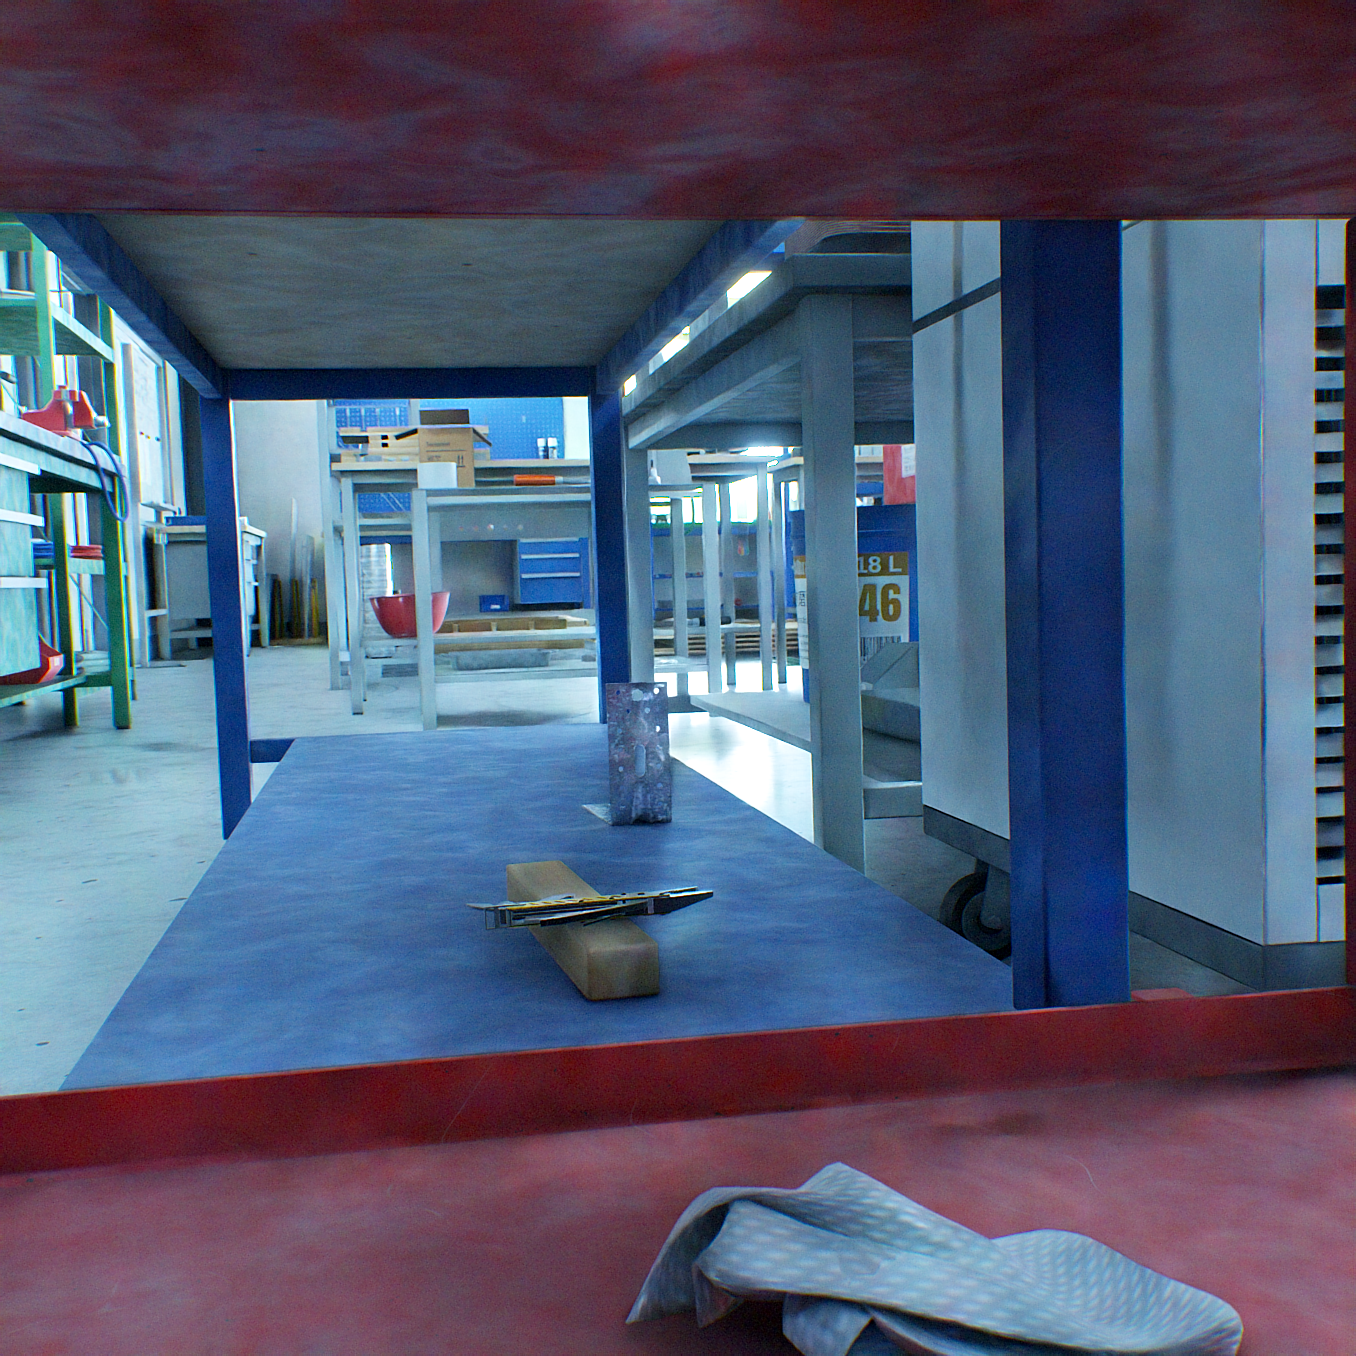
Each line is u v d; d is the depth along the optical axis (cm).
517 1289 58.8
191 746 434.8
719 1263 52.0
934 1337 51.2
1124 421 123.4
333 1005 95.5
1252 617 106.2
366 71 51.3
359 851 150.3
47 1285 60.8
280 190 66.2
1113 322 83.8
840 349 178.5
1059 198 72.4
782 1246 52.2
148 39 48.0
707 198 69.9
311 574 1179.7
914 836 251.3
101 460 454.6
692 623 559.0
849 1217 54.4
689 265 181.6
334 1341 55.3
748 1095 77.0
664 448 327.9
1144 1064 80.4
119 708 494.4
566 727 268.7
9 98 53.3
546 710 515.9
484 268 182.5
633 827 159.2
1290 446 104.9
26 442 375.0
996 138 61.9
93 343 572.6
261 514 1216.1
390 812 175.3
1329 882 111.7
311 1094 73.4
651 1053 76.0
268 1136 73.2
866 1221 54.3
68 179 63.7
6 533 352.1
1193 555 113.7
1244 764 108.1
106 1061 85.8
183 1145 72.6
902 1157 70.6
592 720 474.2
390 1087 74.0
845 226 183.4
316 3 45.3
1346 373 79.9
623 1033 87.6
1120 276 83.8
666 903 101.5
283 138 58.7
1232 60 53.5
